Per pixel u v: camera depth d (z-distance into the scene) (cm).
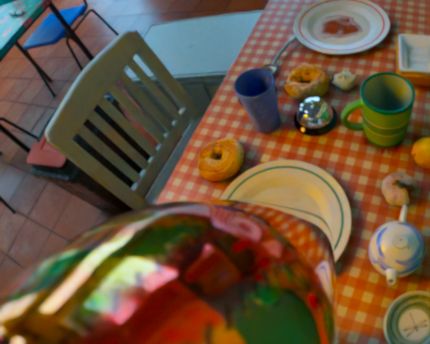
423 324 41.6
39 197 194.3
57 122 85.0
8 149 233.0
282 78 75.8
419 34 69.4
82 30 289.1
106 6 299.2
